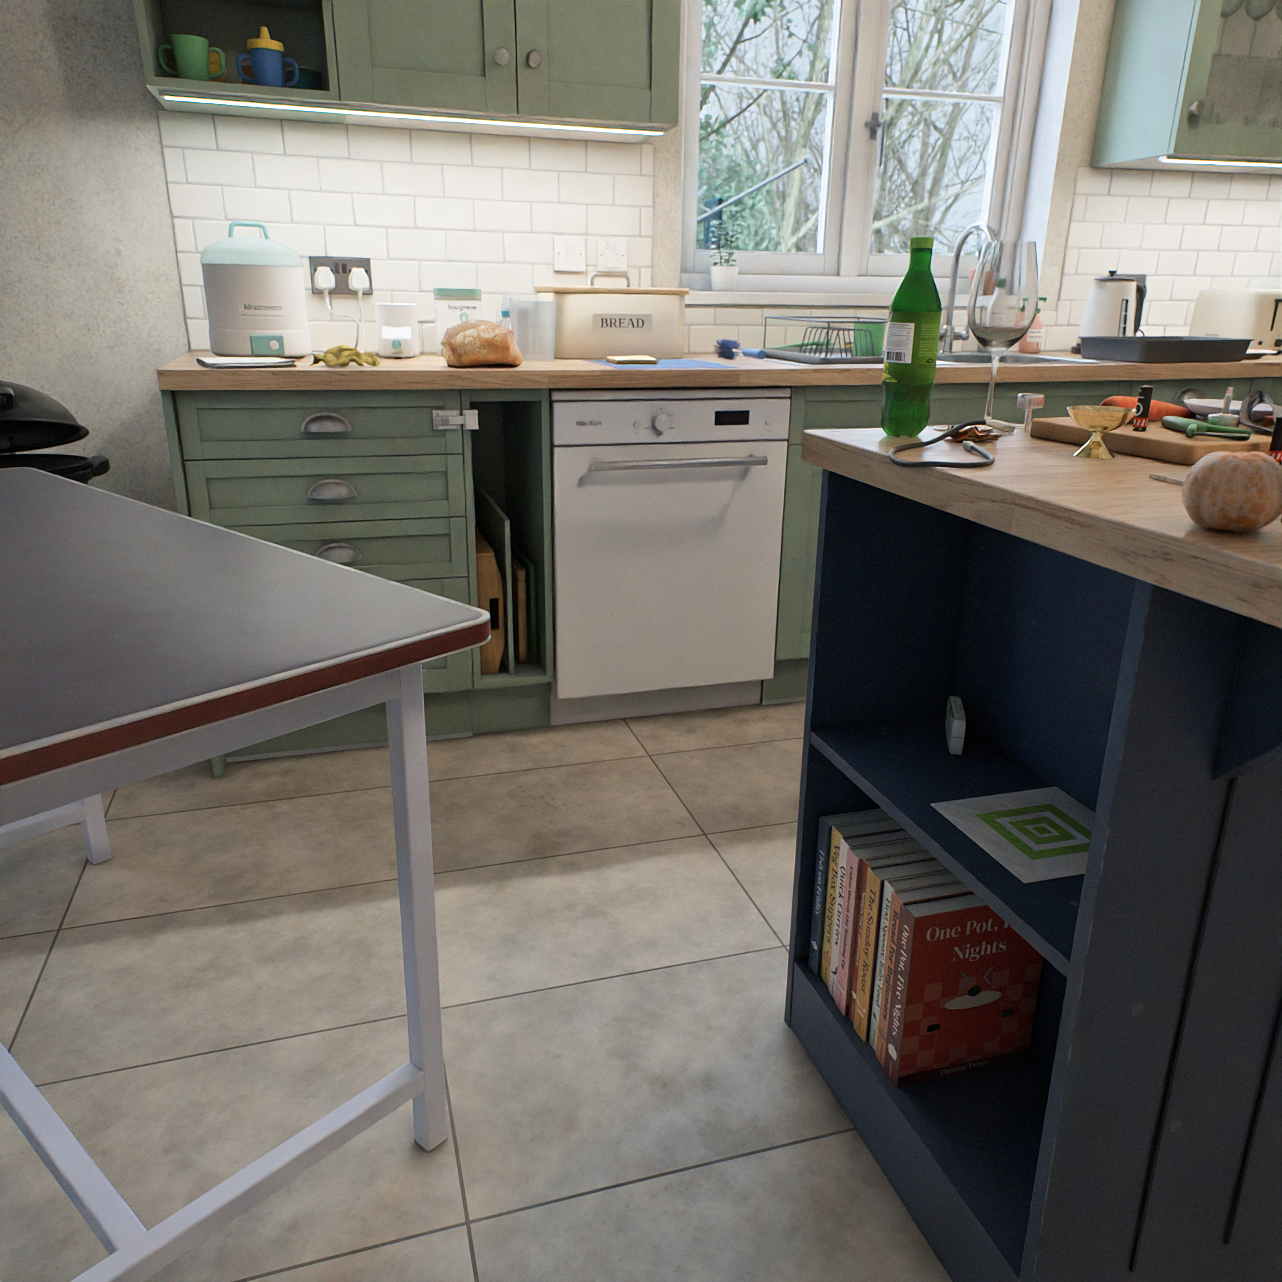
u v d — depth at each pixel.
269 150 2.518
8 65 2.331
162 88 2.163
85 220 2.459
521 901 1.899
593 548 2.459
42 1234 1.237
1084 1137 0.992
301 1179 1.309
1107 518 0.819
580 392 2.335
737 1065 1.508
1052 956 0.963
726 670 2.673
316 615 1.068
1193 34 2.787
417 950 1.251
